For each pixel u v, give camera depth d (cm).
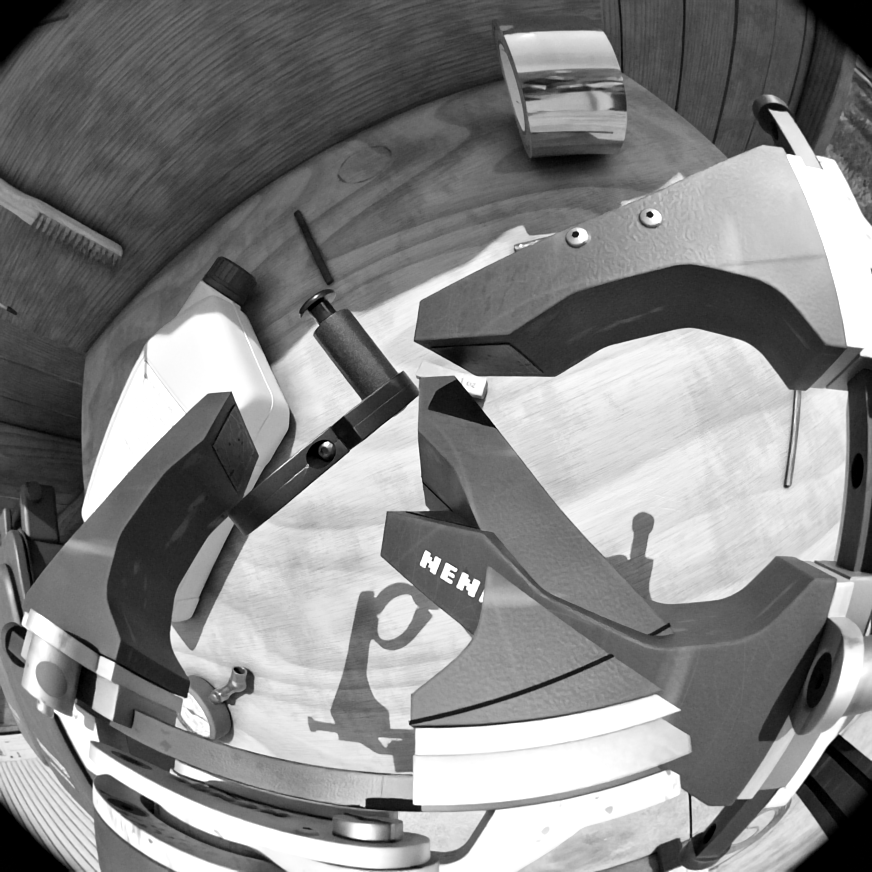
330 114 27.0
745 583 16.1
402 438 23.2
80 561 5.7
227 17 12.4
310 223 28.9
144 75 13.5
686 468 18.5
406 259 25.5
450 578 6.2
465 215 24.9
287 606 23.4
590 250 5.7
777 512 16.1
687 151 21.0
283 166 30.9
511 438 21.5
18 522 35.4
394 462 23.0
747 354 18.2
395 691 20.5
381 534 22.5
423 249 25.3
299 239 28.8
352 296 26.1
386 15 17.7
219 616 24.9
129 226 27.4
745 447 17.5
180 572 8.3
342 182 28.9
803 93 25.0
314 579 23.2
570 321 6.5
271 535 24.6
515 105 22.7
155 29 9.6
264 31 15.5
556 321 6.4
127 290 34.8
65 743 17.8
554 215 23.1
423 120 28.3
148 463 8.0
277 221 30.3
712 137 49.0
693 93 37.7
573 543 6.1
